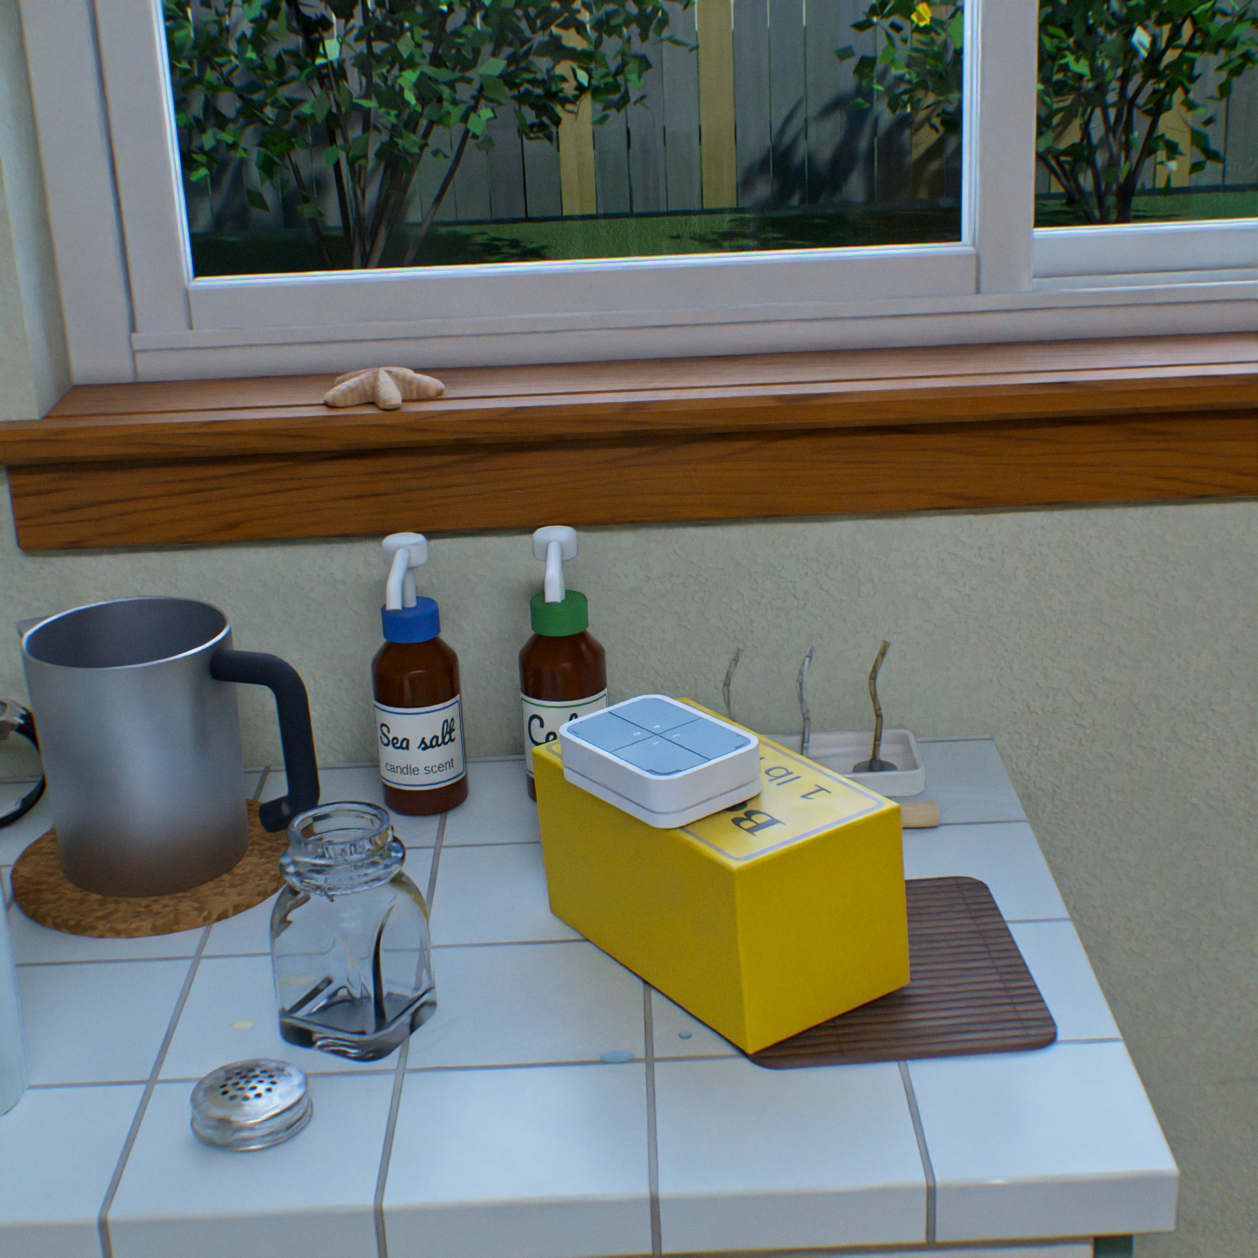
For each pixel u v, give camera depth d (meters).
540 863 1.085
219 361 1.226
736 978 0.889
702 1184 0.820
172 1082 0.906
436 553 1.190
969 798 1.135
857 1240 0.824
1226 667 1.219
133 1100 0.894
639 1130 0.856
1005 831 1.096
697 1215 0.819
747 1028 0.893
